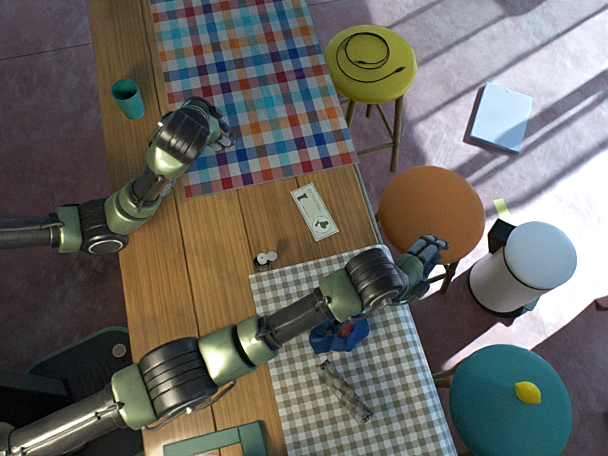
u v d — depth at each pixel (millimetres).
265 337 783
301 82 1481
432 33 2739
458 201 1638
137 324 1213
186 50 1515
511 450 1366
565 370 2096
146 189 955
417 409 1152
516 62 2680
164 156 878
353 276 773
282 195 1346
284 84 1477
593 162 2466
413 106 2561
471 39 2730
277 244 1295
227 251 1285
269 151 1394
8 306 2143
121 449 1714
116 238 1044
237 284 1254
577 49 2723
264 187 1354
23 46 2647
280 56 1514
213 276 1261
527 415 1400
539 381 1435
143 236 1295
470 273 2227
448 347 2121
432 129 2514
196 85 1469
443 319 2164
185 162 867
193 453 1092
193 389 742
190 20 1557
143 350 1191
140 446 1719
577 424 2019
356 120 2523
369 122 2520
